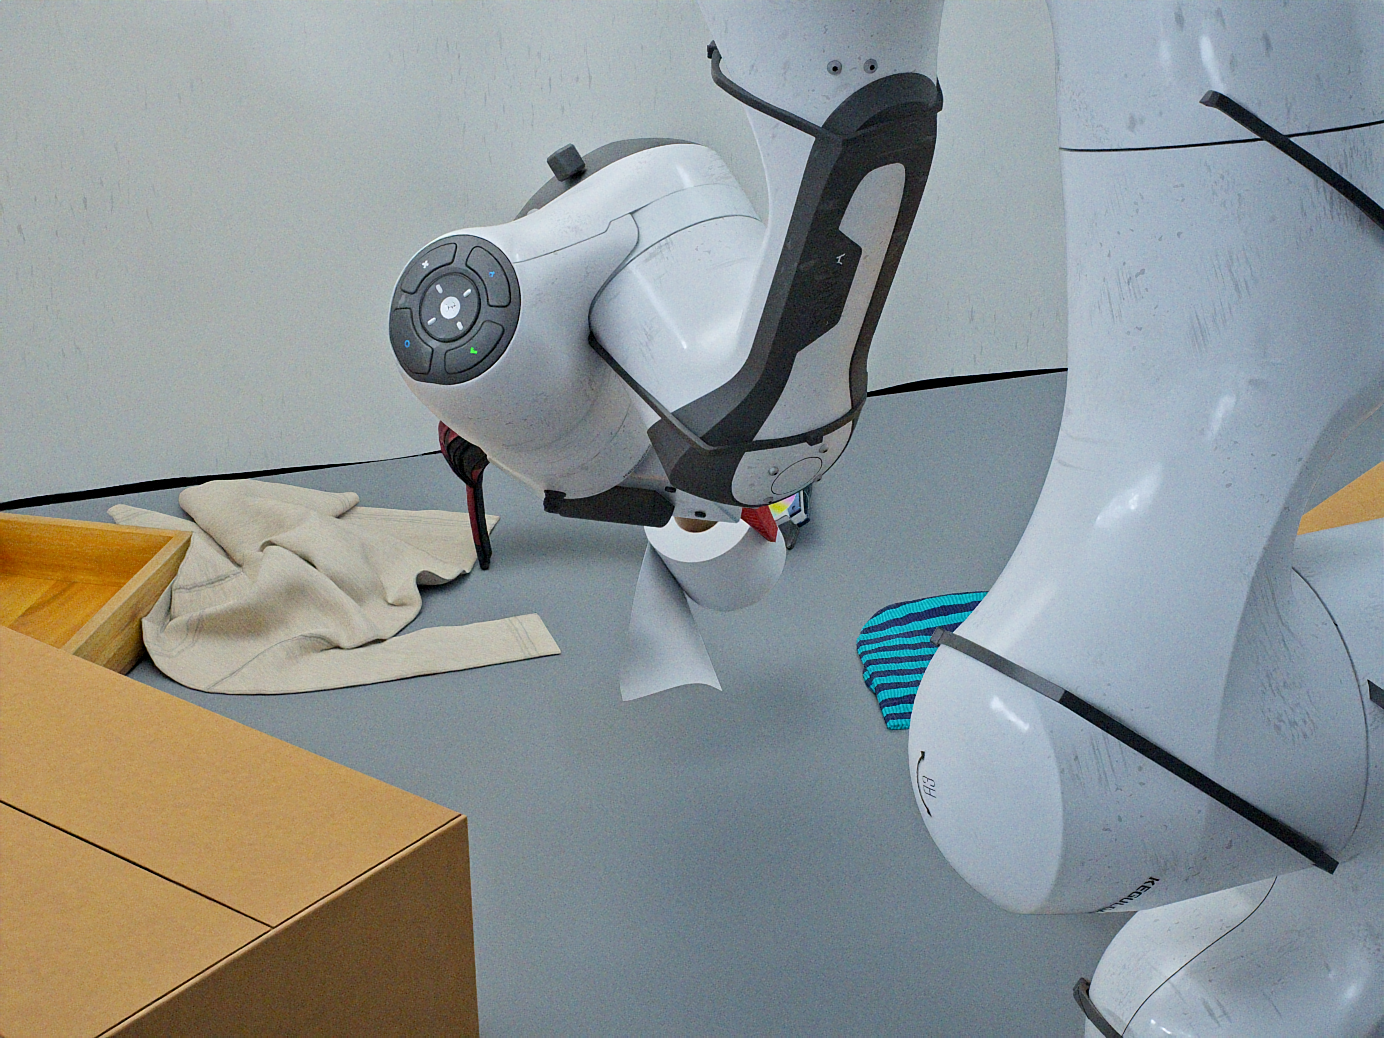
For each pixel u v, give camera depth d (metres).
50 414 1.927
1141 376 0.838
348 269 1.938
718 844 1.493
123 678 1.405
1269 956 0.918
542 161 1.961
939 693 0.855
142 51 1.845
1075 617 0.835
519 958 1.392
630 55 1.941
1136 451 0.840
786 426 1.181
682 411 1.190
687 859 1.479
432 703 1.649
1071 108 0.847
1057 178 2.093
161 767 1.317
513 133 1.948
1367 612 0.862
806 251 1.100
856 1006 1.349
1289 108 0.809
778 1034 1.328
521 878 1.463
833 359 1.166
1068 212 0.863
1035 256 2.117
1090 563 0.841
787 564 1.827
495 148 1.949
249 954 1.171
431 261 1.205
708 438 1.182
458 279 1.197
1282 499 0.826
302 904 1.201
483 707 1.644
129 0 1.829
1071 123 0.849
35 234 1.872
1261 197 0.814
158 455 1.966
